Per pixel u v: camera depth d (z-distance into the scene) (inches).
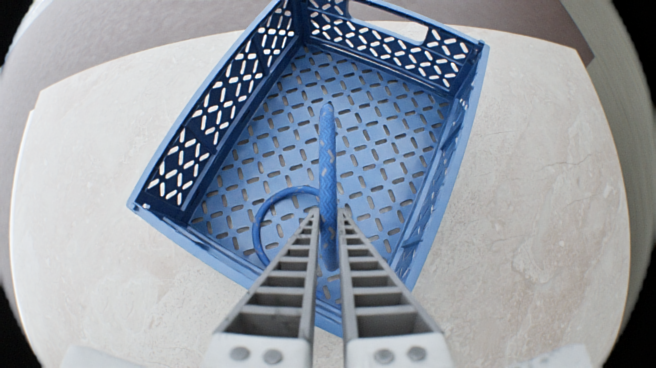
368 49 15.29
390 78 16.03
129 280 13.15
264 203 13.65
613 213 13.18
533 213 13.65
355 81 16.01
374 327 2.87
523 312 12.01
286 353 2.28
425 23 11.83
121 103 16.73
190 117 10.63
